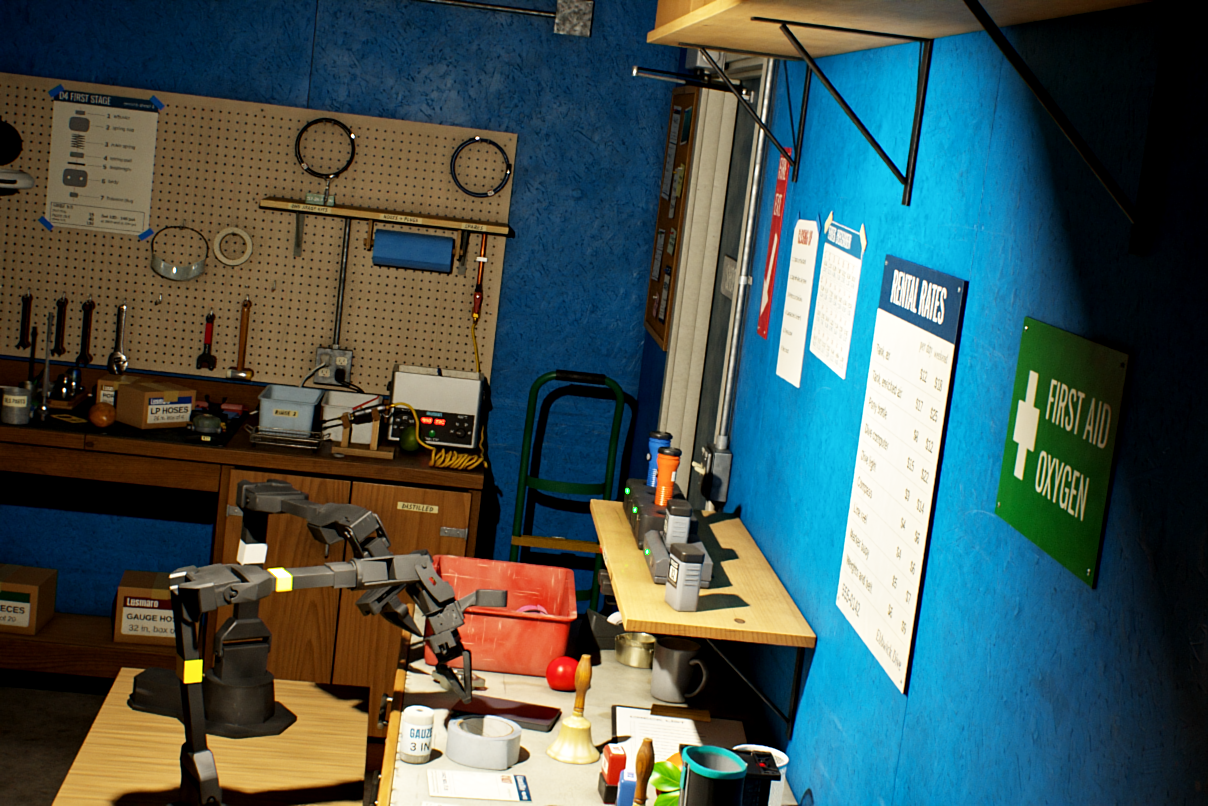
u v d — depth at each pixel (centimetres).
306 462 485.0
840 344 270.4
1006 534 183.2
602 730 287.2
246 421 526.5
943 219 220.5
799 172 320.5
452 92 533.4
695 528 307.1
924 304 222.5
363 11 528.0
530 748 275.0
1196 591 136.6
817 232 297.3
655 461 331.5
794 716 275.1
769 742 292.0
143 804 282.7
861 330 258.3
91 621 541.5
